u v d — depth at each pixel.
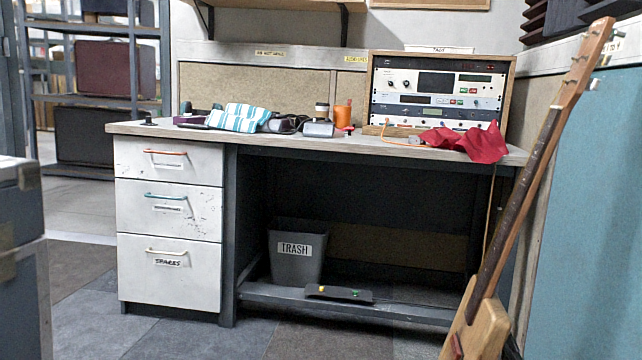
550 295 1.306
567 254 1.215
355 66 2.043
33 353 0.700
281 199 2.175
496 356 0.881
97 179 4.015
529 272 1.496
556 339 1.242
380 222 2.120
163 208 1.635
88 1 3.885
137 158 1.613
